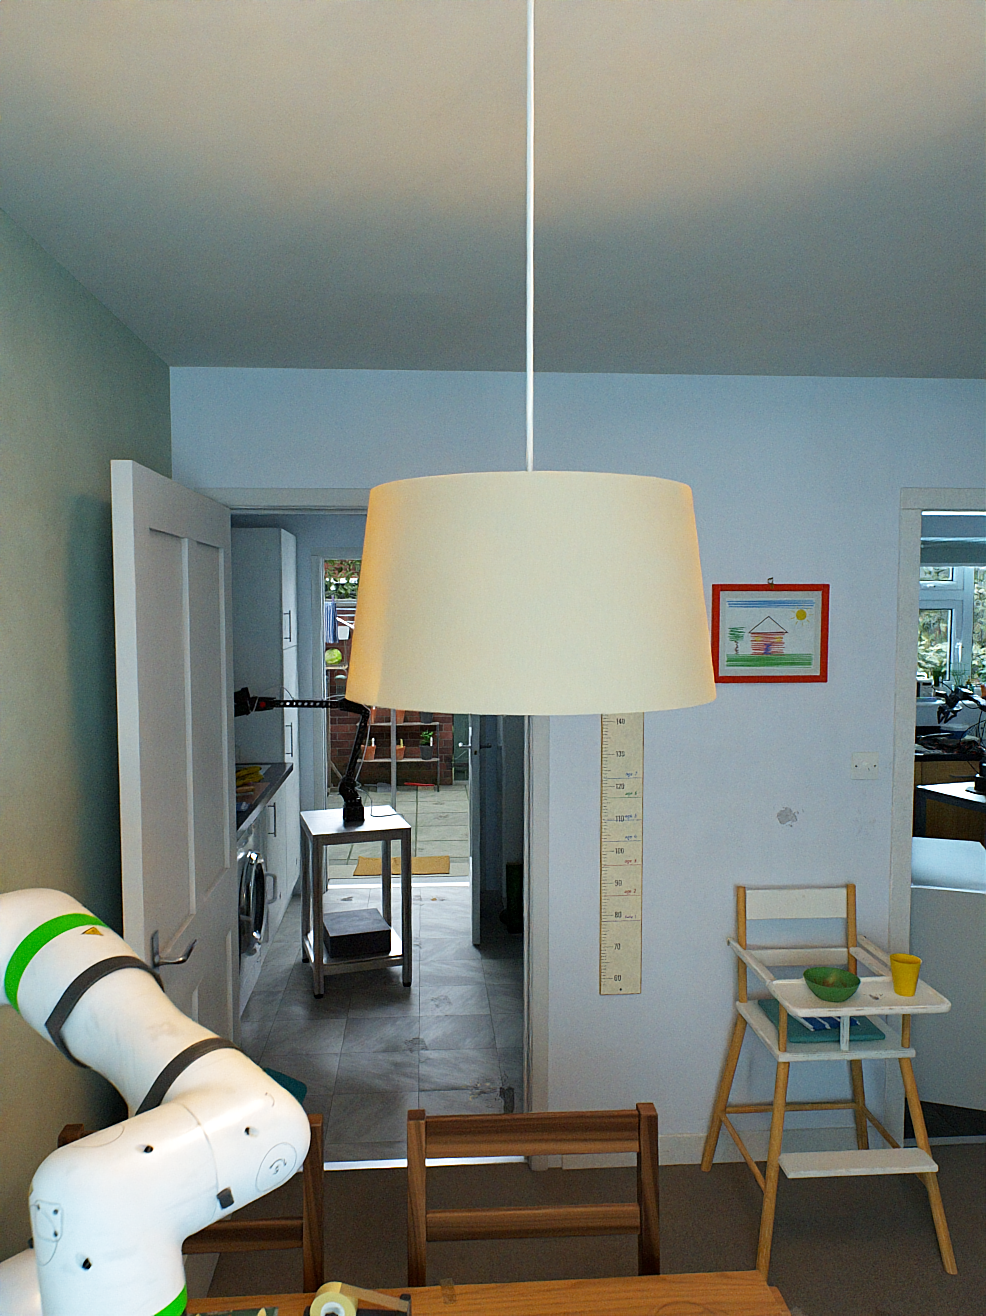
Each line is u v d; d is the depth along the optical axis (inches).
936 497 110.56
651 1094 113.59
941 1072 127.30
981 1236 100.88
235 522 213.51
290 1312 51.57
